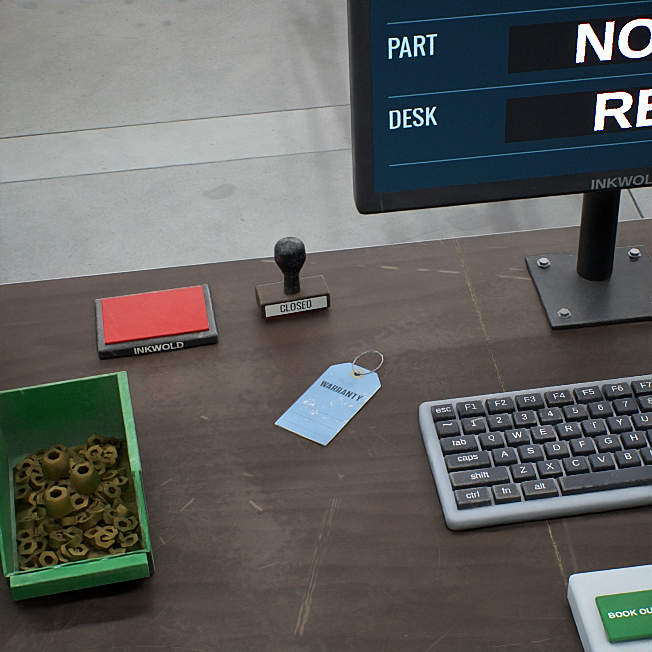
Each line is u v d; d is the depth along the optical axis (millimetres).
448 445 1172
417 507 1151
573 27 1130
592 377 1265
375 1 1097
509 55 1139
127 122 3391
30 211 3115
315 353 1305
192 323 1323
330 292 1374
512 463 1160
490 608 1068
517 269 1391
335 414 1238
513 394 1222
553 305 1336
